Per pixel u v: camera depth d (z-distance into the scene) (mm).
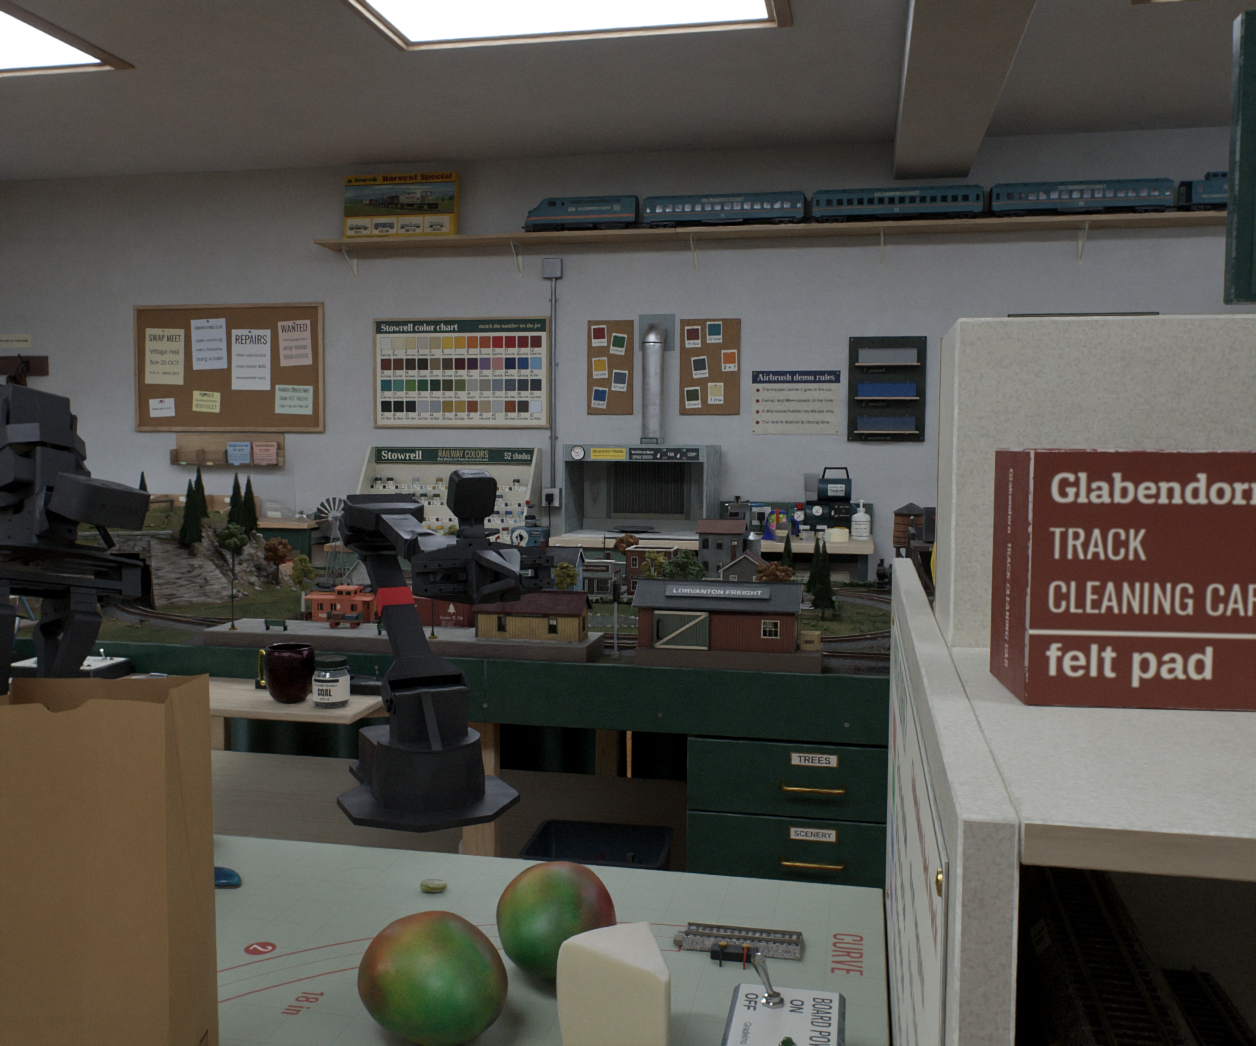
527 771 3655
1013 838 346
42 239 6008
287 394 5771
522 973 961
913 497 5209
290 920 1064
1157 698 489
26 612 2850
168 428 5903
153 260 5889
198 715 777
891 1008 914
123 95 4522
